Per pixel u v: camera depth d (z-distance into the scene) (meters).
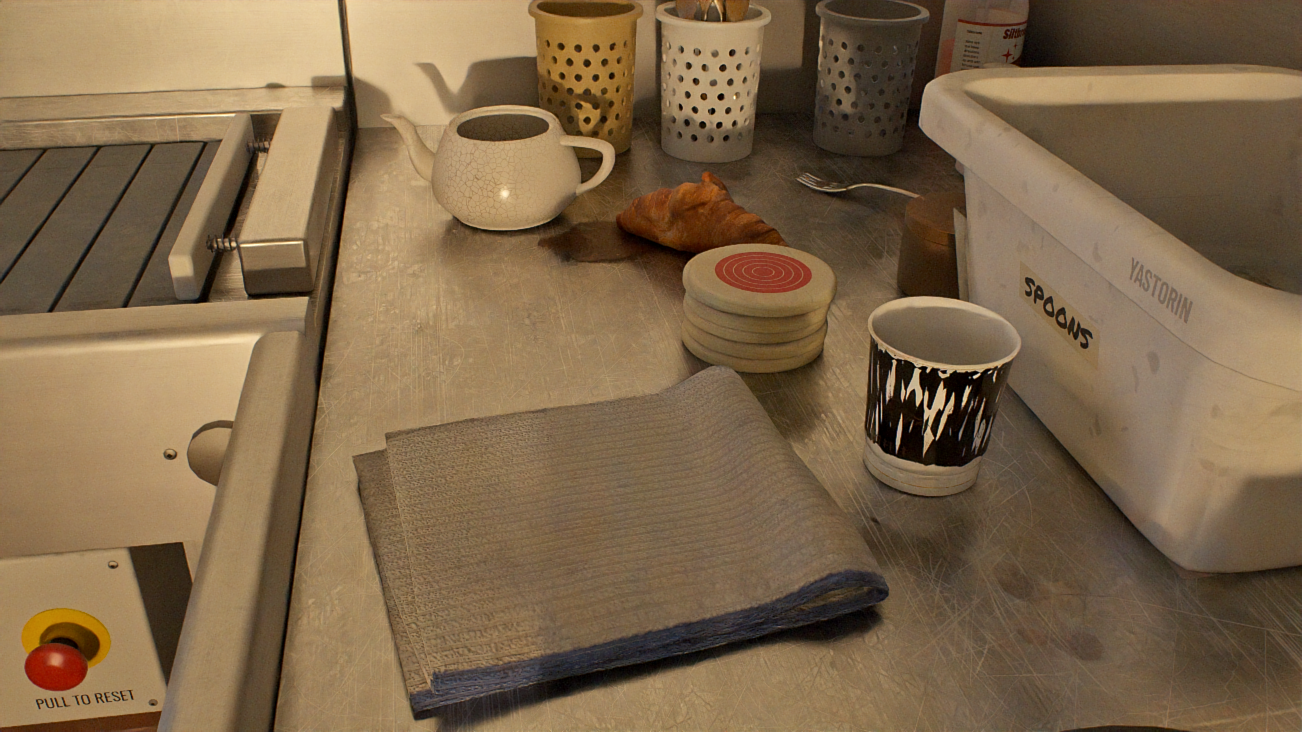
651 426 0.655
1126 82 0.758
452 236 0.937
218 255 0.872
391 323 0.799
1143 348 0.553
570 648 0.503
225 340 0.693
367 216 0.972
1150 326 0.542
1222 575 0.575
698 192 0.895
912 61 1.107
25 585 0.753
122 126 1.062
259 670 0.466
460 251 0.911
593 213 0.988
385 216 0.972
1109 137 0.769
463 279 0.865
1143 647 0.528
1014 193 0.615
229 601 0.477
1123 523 0.613
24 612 0.764
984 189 0.701
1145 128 0.772
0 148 1.050
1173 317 0.485
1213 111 0.777
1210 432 0.521
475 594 0.524
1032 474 0.652
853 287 0.868
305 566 0.567
